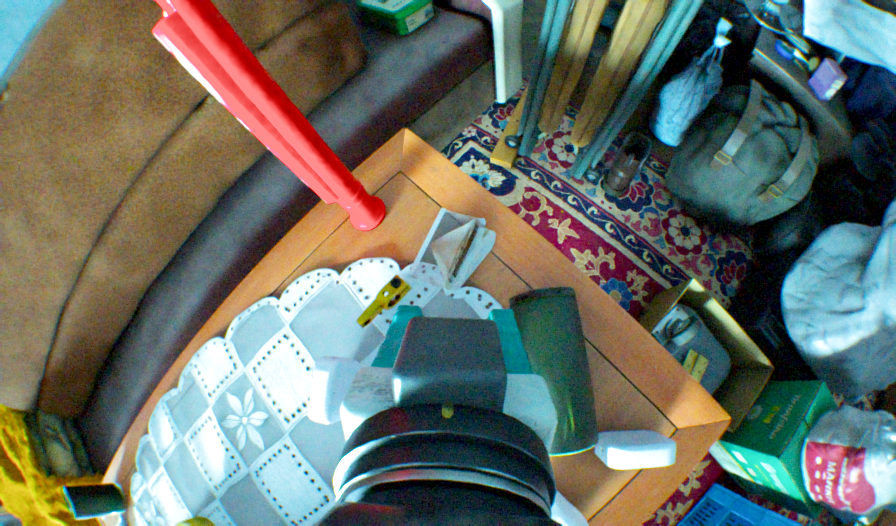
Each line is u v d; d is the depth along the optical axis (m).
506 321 0.182
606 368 0.326
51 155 0.242
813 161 0.446
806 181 0.468
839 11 0.224
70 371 0.435
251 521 0.318
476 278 0.376
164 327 0.575
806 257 0.463
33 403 0.326
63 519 0.274
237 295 0.418
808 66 0.473
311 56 0.526
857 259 0.329
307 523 0.312
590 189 0.919
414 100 0.713
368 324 0.367
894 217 0.199
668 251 0.833
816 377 0.483
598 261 0.857
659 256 0.833
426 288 0.381
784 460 0.345
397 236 0.405
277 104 0.208
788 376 0.547
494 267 0.376
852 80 0.350
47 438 0.367
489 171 0.982
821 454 0.269
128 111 0.326
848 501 0.159
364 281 0.391
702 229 0.833
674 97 0.755
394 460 0.071
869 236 0.302
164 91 0.359
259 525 0.319
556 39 0.511
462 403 0.085
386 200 0.423
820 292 0.395
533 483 0.072
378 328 0.373
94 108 0.274
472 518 0.056
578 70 0.600
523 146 0.882
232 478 0.338
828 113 0.431
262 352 0.385
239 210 0.622
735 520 0.446
